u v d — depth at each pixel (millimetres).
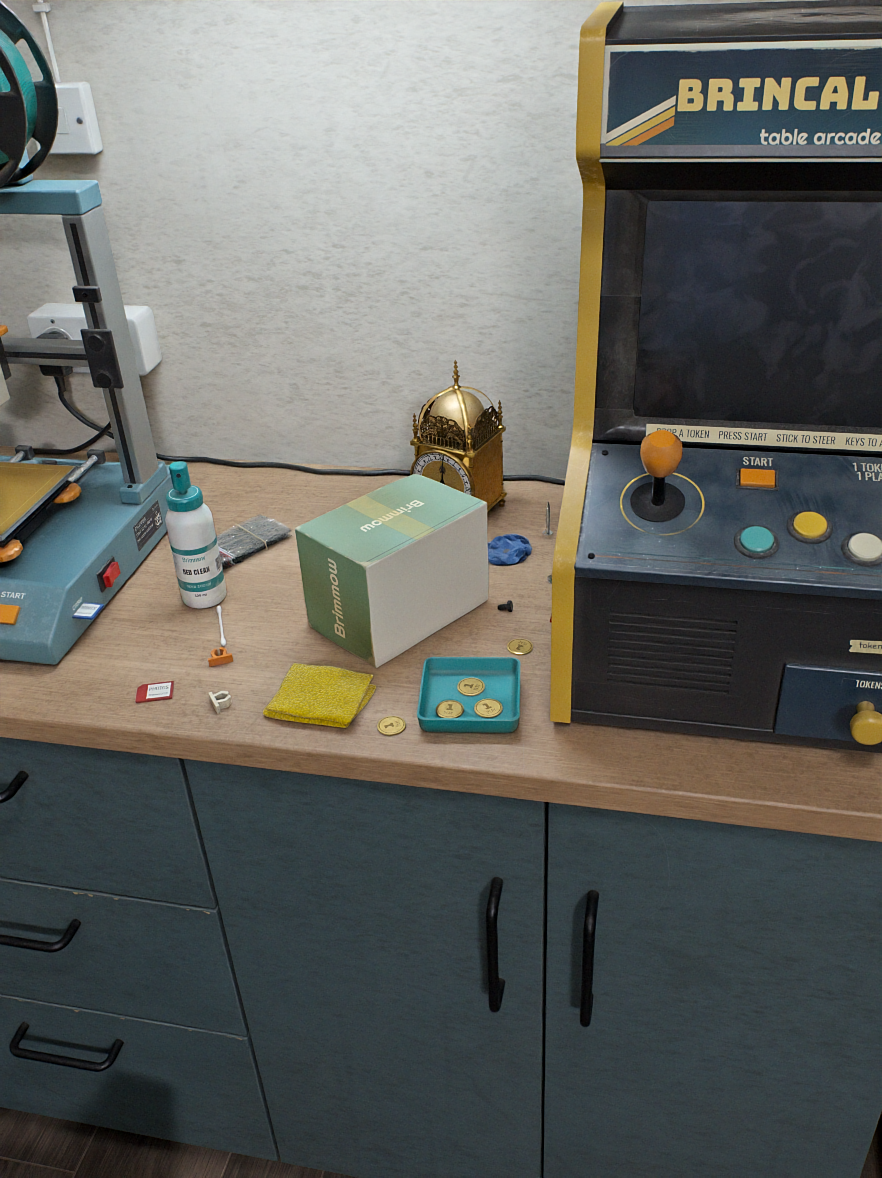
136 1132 1326
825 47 671
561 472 1264
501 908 945
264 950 1056
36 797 997
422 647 981
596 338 837
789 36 673
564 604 808
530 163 1078
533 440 1249
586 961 901
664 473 774
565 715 869
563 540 802
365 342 1225
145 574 1109
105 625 1034
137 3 1072
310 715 891
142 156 1158
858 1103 992
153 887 1037
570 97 1036
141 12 1076
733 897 877
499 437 1144
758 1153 1071
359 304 1200
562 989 991
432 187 1112
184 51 1088
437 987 1030
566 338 1172
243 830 961
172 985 1125
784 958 904
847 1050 954
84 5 1084
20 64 882
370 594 913
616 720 869
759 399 842
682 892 886
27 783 988
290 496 1237
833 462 826
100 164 1173
